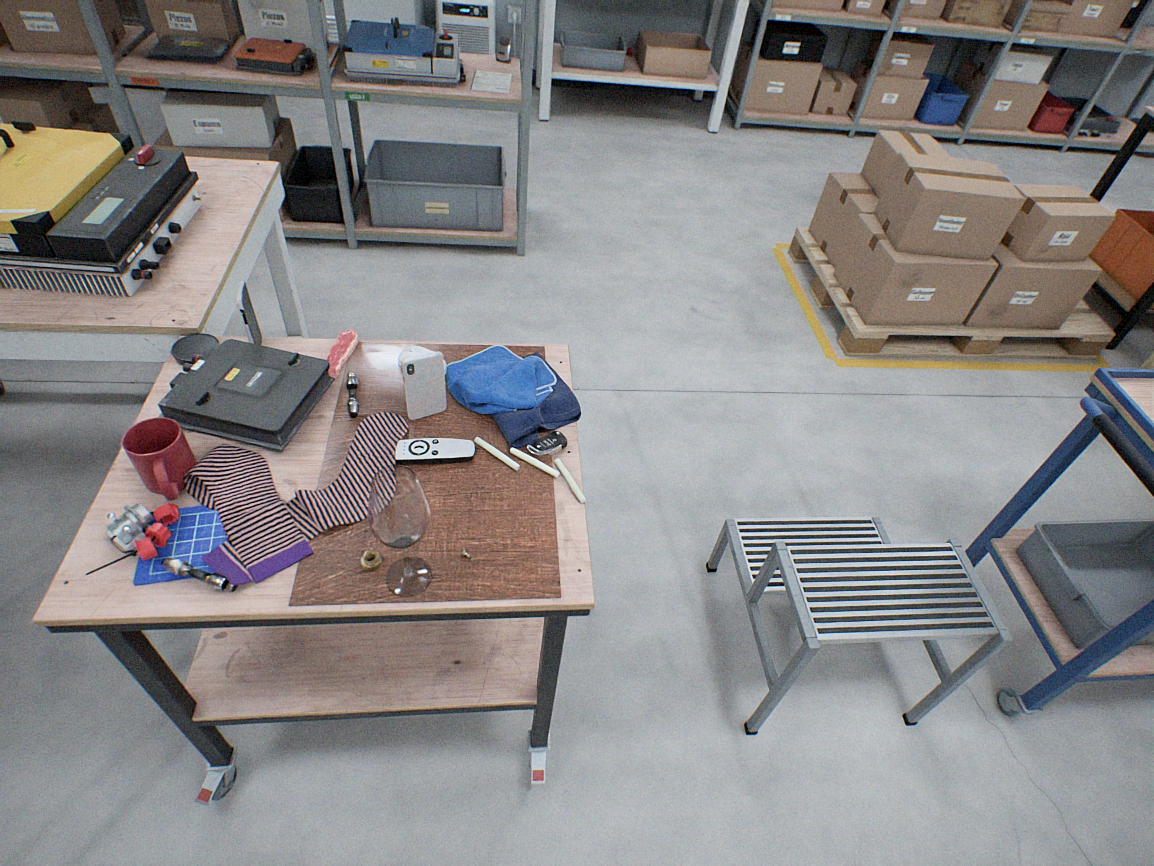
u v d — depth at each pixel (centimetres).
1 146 140.4
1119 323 303.9
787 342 288.5
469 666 140.0
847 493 232.5
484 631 145.6
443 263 301.8
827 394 267.7
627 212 351.4
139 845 142.5
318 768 156.2
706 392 260.8
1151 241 297.7
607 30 438.5
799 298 312.8
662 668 181.8
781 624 194.9
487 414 129.1
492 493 116.3
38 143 142.8
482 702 135.2
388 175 321.1
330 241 304.3
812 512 225.0
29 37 240.8
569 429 129.1
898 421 261.1
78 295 137.6
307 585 100.8
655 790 160.7
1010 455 254.5
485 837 150.3
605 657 182.3
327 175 317.9
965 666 155.8
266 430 113.8
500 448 123.5
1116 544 188.3
